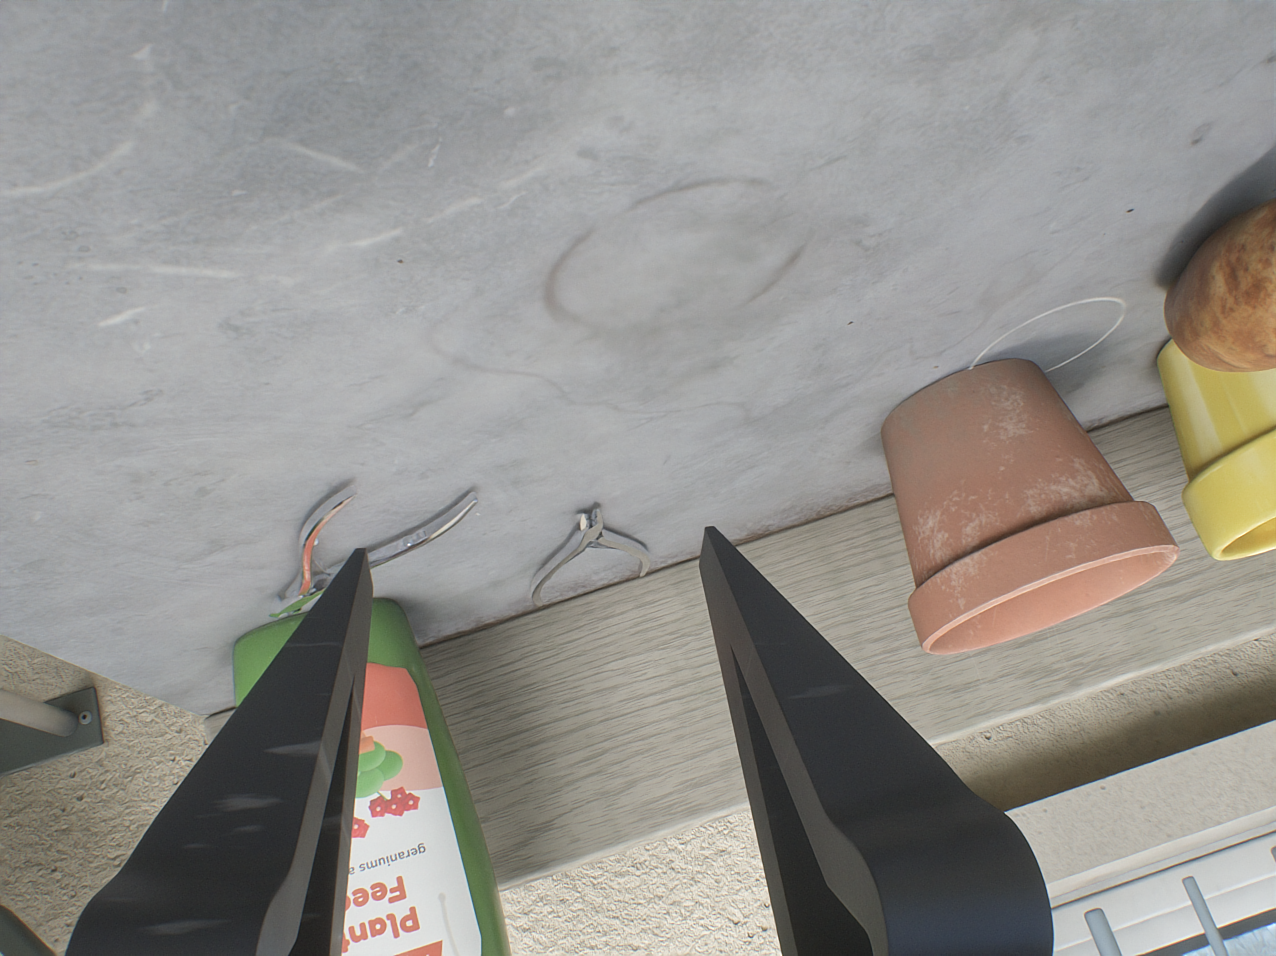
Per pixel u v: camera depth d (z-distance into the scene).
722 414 0.487
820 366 0.474
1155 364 0.598
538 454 0.467
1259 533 0.586
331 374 0.367
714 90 0.301
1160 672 0.699
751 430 0.513
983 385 0.518
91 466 0.372
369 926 0.490
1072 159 0.388
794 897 0.173
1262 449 0.512
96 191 0.267
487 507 0.499
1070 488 0.493
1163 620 0.624
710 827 0.685
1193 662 0.699
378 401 0.391
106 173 0.263
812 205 0.365
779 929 0.178
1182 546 0.636
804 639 0.173
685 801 0.608
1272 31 0.356
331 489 0.439
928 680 0.621
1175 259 0.487
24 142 0.248
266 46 0.245
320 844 0.169
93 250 0.284
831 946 0.171
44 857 0.702
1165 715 0.690
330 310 0.336
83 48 0.232
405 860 0.501
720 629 0.190
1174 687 0.695
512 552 0.557
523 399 0.421
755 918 0.667
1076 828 0.630
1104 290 0.494
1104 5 0.319
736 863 0.677
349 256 0.317
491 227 0.324
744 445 0.526
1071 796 0.635
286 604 0.505
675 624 0.639
